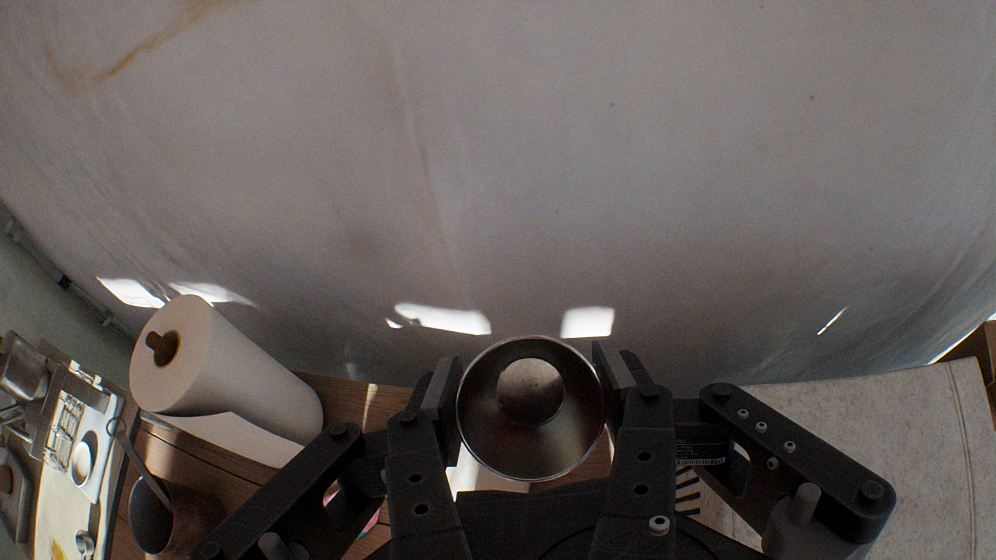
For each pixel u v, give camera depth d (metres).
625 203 0.369
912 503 0.151
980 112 0.171
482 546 0.057
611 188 0.355
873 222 0.311
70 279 0.781
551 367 0.167
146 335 0.299
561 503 0.065
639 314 0.521
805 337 0.528
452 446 0.109
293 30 0.246
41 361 0.336
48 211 0.468
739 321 0.497
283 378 0.406
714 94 0.270
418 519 0.058
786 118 0.267
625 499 0.057
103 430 0.449
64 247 0.581
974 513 0.116
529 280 0.460
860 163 0.267
